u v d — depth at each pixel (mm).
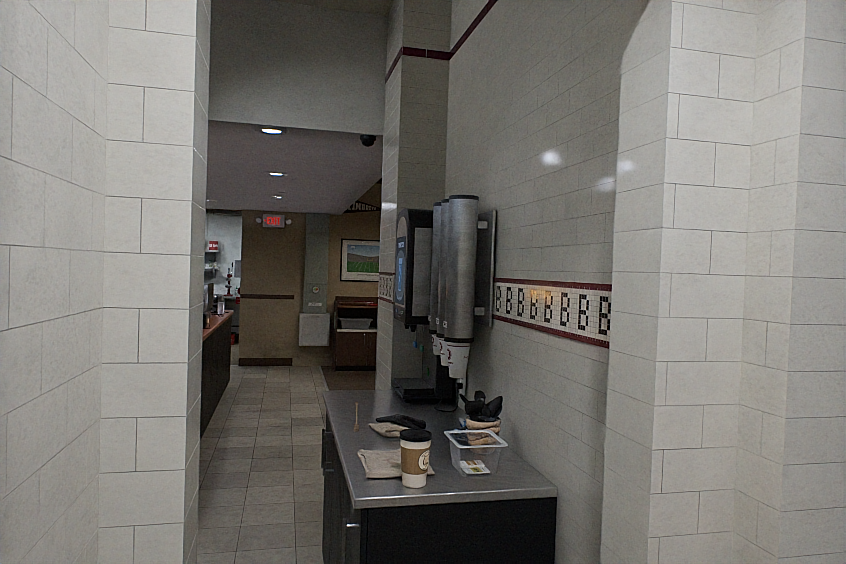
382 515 1584
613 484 1123
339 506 2138
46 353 617
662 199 1001
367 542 1577
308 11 3371
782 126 970
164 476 829
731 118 1023
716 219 1023
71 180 674
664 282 1003
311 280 8771
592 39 1592
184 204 824
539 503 1689
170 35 813
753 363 1016
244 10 3291
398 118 3011
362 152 4039
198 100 862
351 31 3430
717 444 1038
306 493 3913
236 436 5146
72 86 668
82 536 747
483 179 2449
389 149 3254
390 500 1582
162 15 809
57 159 631
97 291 779
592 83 1586
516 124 2109
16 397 550
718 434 1038
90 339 756
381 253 3425
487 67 2439
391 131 3206
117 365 811
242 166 4795
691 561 1034
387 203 3268
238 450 4763
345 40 3424
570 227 1686
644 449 1030
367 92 3463
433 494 1610
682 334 1015
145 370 819
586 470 1559
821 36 941
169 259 822
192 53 820
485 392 2351
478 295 2407
